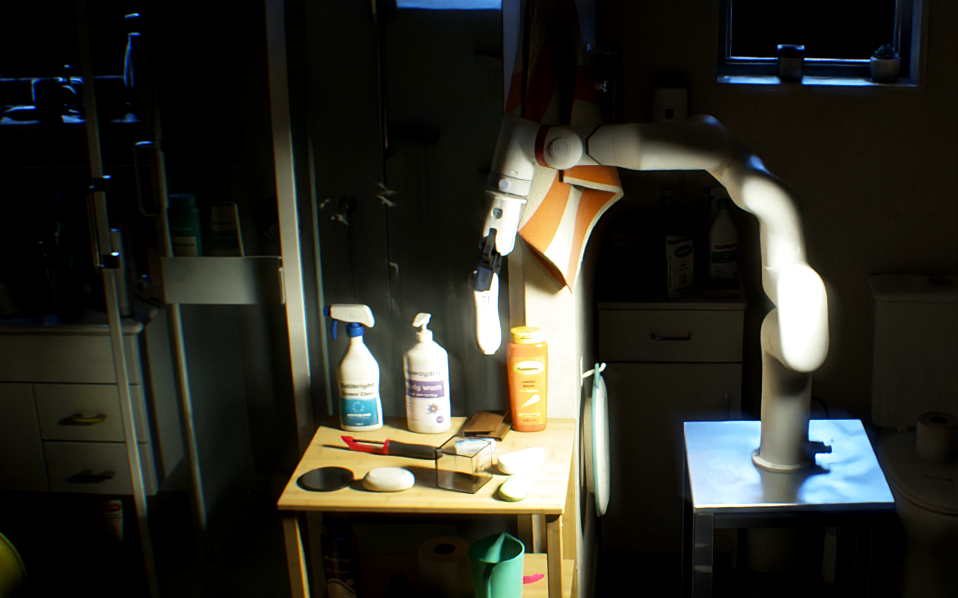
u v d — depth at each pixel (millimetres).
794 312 2471
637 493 3733
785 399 2605
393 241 3754
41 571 3666
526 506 2456
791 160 3727
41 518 3967
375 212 3725
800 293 2461
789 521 2531
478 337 2453
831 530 3742
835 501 2530
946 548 3417
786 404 2609
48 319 3328
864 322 3891
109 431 3401
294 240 2775
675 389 3635
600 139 2503
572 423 2811
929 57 3646
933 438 3471
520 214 2581
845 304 3871
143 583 3642
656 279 3734
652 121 3613
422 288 3802
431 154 3678
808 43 3775
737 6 3734
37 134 3615
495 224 2405
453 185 3709
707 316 3570
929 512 3354
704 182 3739
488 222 2406
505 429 2747
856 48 3784
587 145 2445
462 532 3168
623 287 3586
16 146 3623
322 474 2537
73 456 3421
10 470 3429
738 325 3582
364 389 2712
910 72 3761
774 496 2546
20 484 3444
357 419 2729
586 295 3256
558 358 2825
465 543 2765
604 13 3577
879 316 3705
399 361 3872
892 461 3514
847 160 3733
